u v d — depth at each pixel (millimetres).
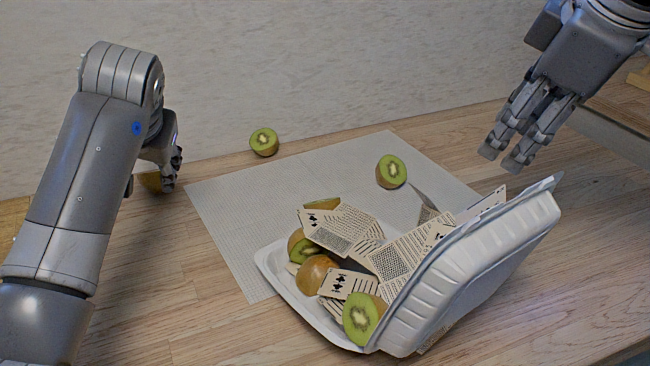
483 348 556
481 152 515
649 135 953
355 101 962
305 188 816
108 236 424
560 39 388
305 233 589
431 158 897
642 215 759
